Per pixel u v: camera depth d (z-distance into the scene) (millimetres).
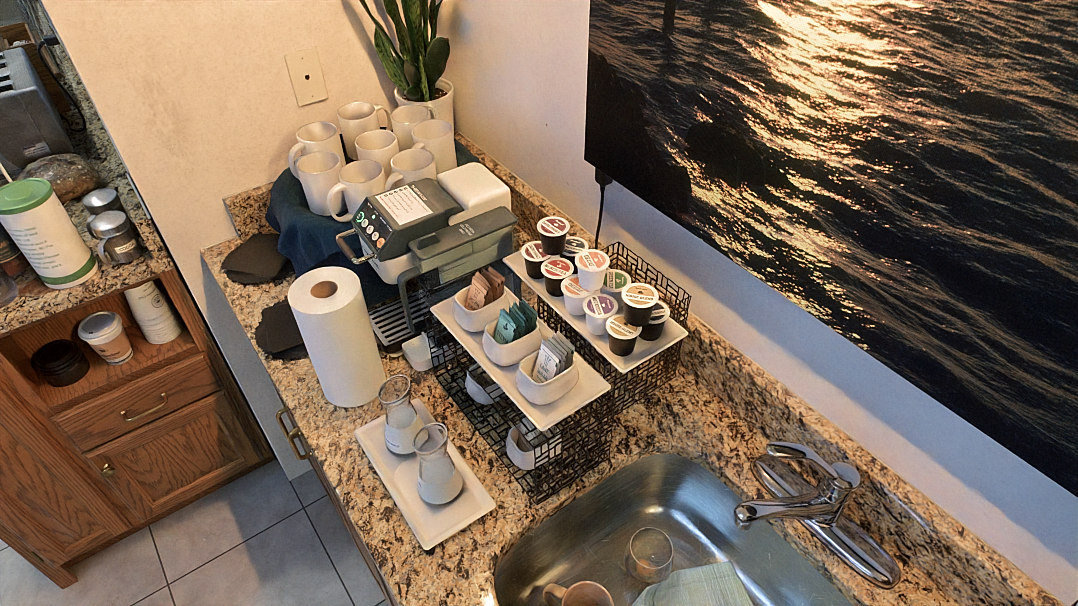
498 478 1053
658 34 903
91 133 1855
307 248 1249
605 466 1067
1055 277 621
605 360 1008
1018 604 823
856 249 789
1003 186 625
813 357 975
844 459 968
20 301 1360
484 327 1047
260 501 2040
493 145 1519
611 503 1157
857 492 975
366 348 1096
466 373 1207
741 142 864
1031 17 550
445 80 1519
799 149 795
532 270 1064
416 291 1370
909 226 721
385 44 1398
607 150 1109
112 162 1552
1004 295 667
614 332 929
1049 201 598
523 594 1105
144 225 1395
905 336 784
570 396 966
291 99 1410
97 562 1904
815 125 763
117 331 1563
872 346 830
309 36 1359
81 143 1816
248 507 2026
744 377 1079
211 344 1683
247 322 1310
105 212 1415
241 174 1438
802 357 993
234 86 1326
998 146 614
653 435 1109
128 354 1620
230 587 1849
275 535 1960
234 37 1276
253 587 1849
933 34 619
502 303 1053
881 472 937
